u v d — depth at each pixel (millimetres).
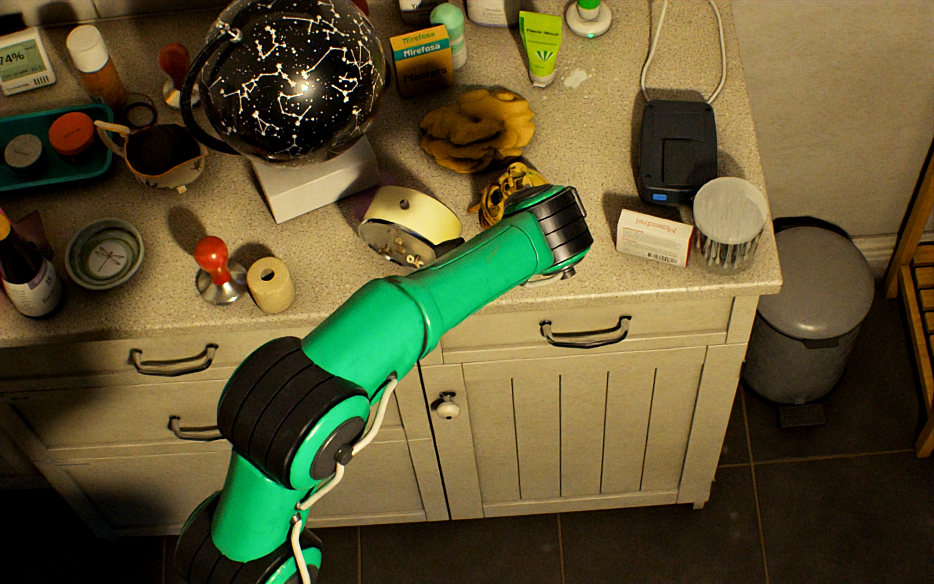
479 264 1149
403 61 1679
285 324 1615
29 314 1606
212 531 1106
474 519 2368
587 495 2229
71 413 1879
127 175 1710
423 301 1089
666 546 2325
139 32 1819
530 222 1206
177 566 1128
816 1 1886
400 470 2101
